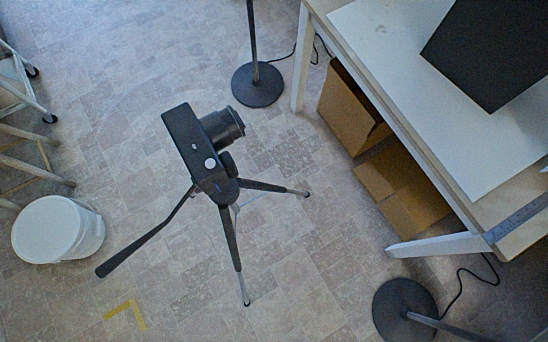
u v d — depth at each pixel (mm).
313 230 1424
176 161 1520
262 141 1559
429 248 1010
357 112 1230
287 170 1512
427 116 785
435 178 816
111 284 1342
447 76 816
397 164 1512
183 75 1673
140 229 1417
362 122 1241
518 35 619
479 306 1332
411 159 1519
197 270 1364
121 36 1748
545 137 771
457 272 1369
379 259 1387
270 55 1719
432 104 796
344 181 1498
